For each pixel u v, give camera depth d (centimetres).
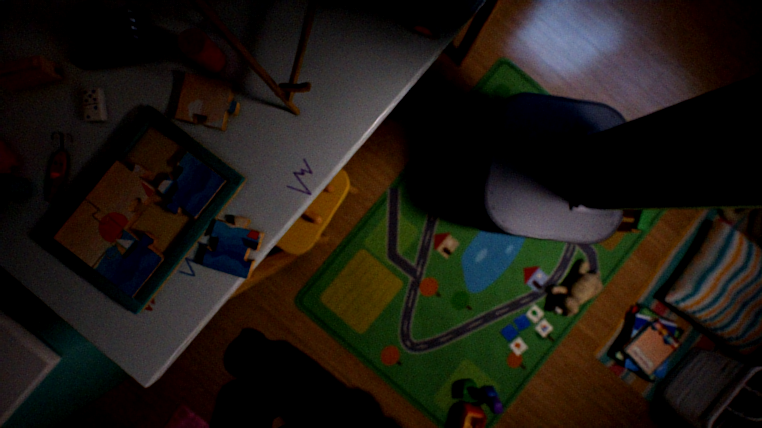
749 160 36.0
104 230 31.0
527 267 91.7
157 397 87.6
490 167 67.0
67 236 30.9
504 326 90.9
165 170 32.2
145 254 31.1
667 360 88.7
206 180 31.5
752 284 83.0
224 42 33.2
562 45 94.4
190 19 33.1
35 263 31.9
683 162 44.1
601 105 68.2
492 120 67.4
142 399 87.5
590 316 92.3
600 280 92.2
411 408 89.8
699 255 89.2
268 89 33.2
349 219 90.8
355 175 91.3
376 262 90.3
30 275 31.8
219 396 7.3
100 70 32.7
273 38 33.3
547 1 94.7
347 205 90.9
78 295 31.9
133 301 31.1
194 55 29.2
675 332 90.3
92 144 32.4
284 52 33.3
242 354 7.4
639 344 87.6
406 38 33.8
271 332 89.2
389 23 33.8
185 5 33.1
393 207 90.9
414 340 90.0
